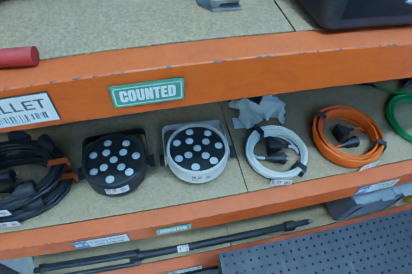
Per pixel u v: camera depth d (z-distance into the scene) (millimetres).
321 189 875
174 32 426
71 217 799
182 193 856
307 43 421
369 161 881
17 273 1092
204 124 894
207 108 1057
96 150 835
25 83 356
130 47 404
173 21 444
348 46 421
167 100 423
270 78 436
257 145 966
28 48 359
